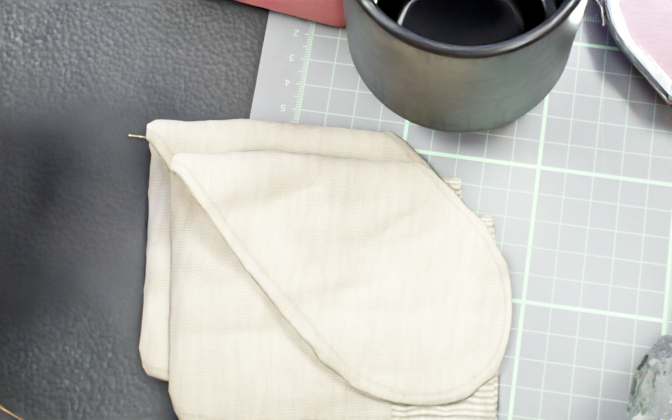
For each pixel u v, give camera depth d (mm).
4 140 483
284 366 450
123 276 468
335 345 448
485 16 486
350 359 447
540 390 452
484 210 471
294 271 452
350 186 458
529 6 481
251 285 453
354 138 468
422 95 427
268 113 482
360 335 449
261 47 493
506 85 416
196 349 446
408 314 451
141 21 496
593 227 469
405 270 456
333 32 491
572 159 476
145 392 456
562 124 480
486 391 449
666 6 472
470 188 473
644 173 475
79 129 484
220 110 486
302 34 491
